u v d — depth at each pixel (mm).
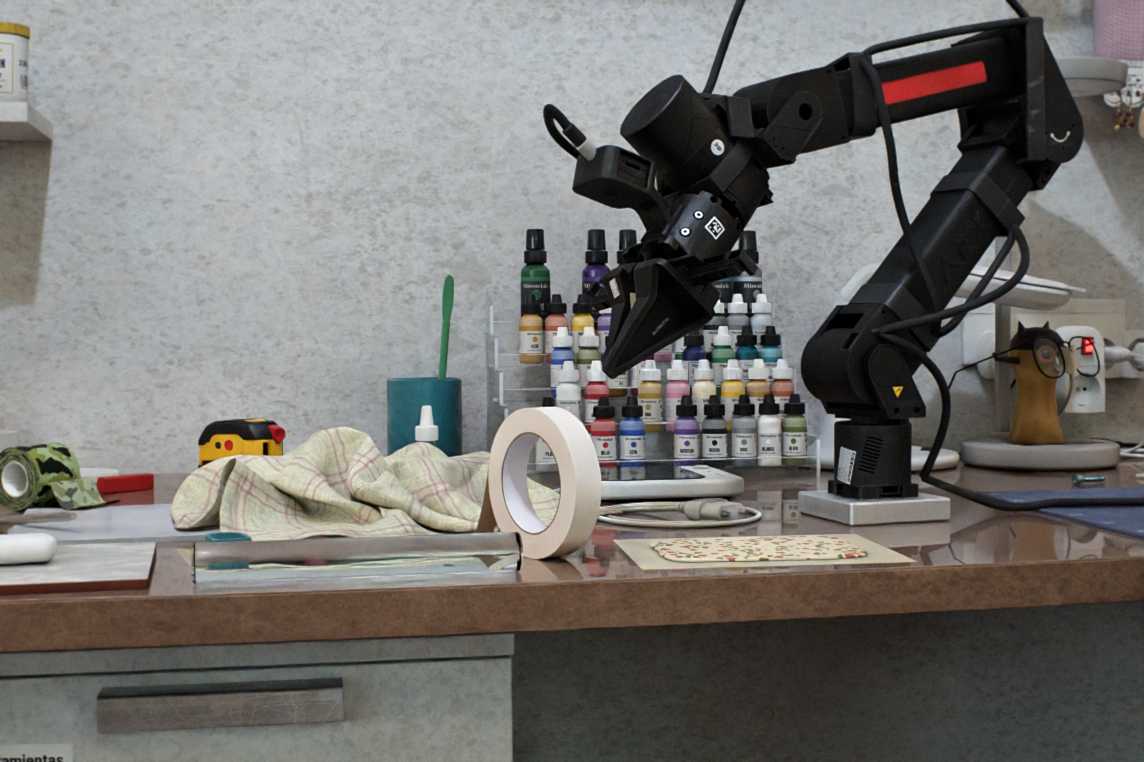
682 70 1631
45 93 1505
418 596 836
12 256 1505
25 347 1511
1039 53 1135
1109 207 1736
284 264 1558
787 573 878
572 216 1614
